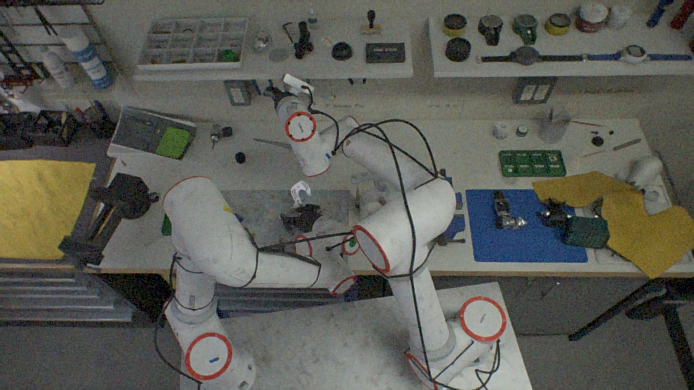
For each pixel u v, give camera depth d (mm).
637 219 1477
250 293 1733
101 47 1505
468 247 1503
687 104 1689
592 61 1275
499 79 1607
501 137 1712
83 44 1411
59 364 2271
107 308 1864
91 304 1860
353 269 1479
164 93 1705
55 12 1396
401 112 1762
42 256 1539
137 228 1588
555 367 2176
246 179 1677
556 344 2230
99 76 1511
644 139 1702
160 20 1400
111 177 1704
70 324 2196
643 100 1677
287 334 1367
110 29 1467
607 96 1664
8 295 1761
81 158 1751
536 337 2251
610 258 1461
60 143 1765
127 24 1449
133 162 1737
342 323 1378
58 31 1455
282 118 1158
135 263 1519
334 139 1211
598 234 1398
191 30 1397
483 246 1500
